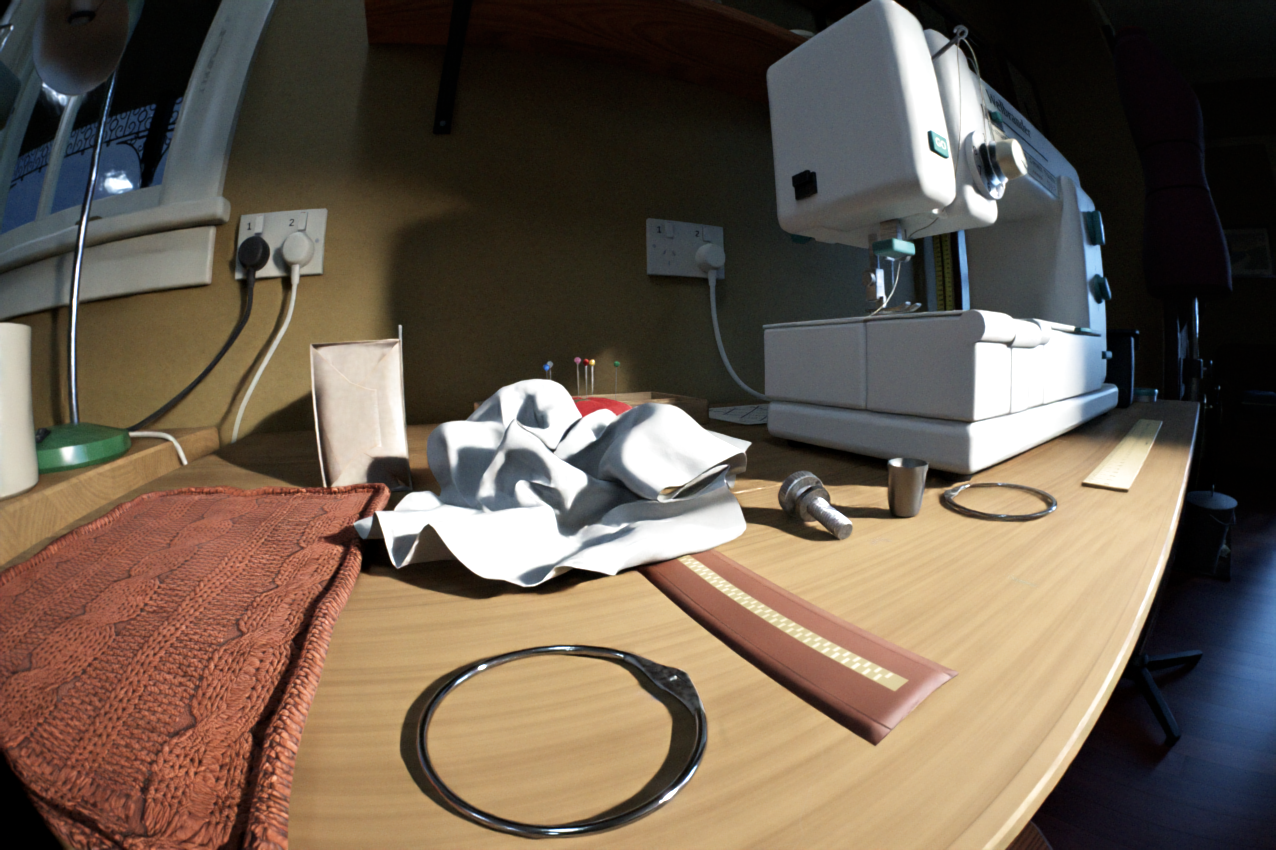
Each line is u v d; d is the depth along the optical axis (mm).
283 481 225
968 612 103
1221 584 801
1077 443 277
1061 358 266
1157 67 463
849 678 82
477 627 107
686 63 582
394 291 479
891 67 219
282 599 93
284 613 86
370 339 469
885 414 256
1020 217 389
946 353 215
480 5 407
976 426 207
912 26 220
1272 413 1287
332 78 409
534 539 144
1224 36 1023
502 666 92
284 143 393
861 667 84
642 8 452
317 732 57
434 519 139
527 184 543
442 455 198
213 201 333
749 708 80
